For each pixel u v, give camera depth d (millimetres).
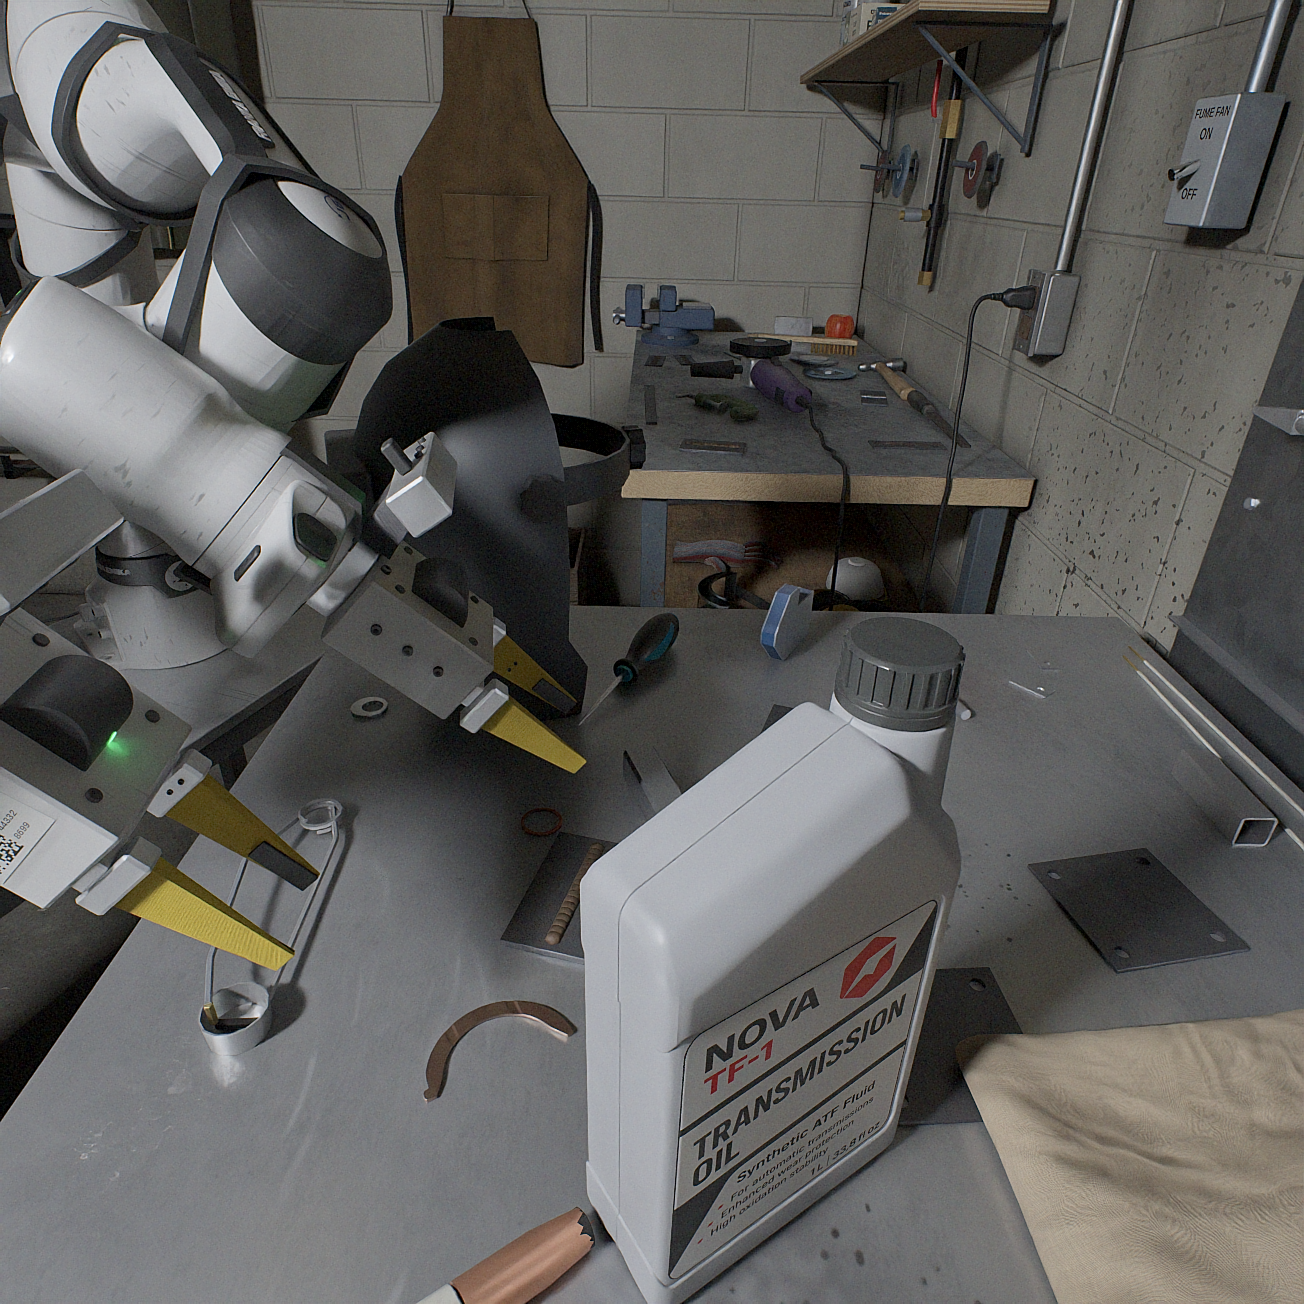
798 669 805
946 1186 394
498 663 588
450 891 547
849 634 297
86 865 327
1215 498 891
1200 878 573
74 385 400
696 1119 290
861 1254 367
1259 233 836
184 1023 459
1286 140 804
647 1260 333
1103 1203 362
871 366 1949
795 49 2153
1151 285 1015
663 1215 311
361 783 641
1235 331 867
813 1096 335
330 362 488
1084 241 1173
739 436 1446
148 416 413
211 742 960
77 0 559
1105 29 1132
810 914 274
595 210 2291
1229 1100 425
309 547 420
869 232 2343
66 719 321
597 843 577
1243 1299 338
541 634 656
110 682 350
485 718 510
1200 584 889
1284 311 801
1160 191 1001
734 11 2117
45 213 785
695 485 1285
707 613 903
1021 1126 396
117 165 556
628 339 2483
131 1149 400
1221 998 489
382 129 2237
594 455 2644
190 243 449
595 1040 320
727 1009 270
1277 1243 353
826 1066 330
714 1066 282
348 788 636
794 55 2159
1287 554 770
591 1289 354
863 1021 332
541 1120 417
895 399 1717
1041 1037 443
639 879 271
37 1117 413
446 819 608
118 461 414
